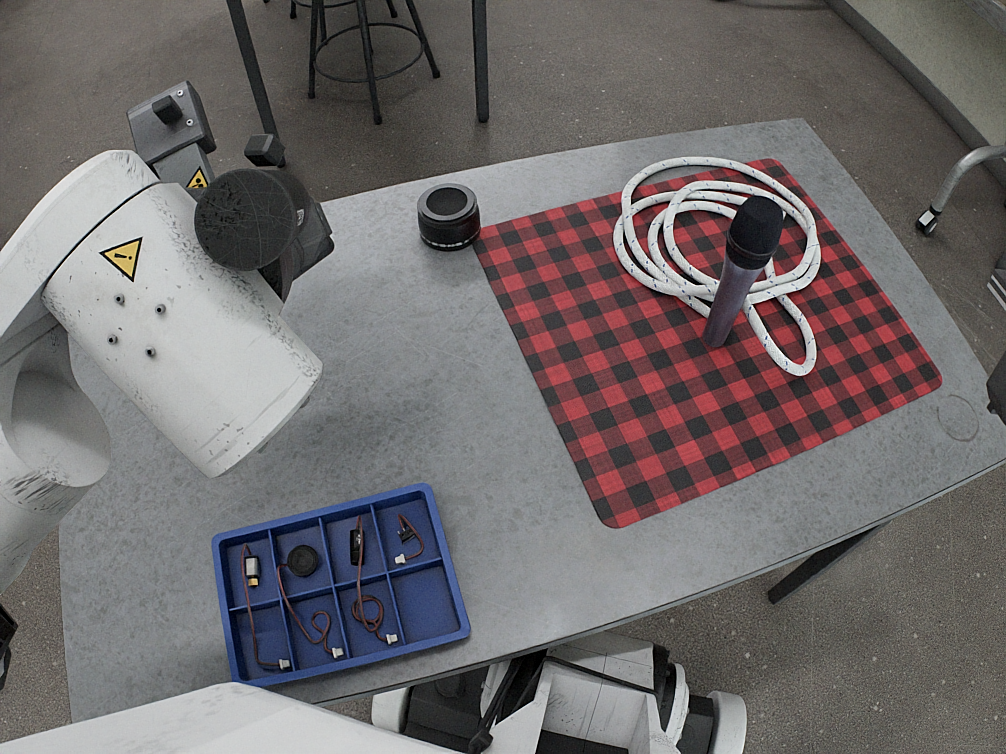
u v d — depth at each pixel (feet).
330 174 6.105
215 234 0.709
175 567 1.876
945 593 4.087
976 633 3.918
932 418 2.129
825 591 4.149
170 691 1.685
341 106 6.645
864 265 2.477
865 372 2.218
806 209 2.529
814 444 2.080
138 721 0.216
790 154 2.801
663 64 7.054
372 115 6.551
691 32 7.453
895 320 2.336
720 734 3.140
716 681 3.882
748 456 2.062
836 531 1.934
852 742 3.620
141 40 7.669
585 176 2.692
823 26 7.763
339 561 1.891
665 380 2.201
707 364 2.233
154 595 1.828
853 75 7.170
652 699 1.813
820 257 2.451
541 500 2.000
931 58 6.708
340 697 1.705
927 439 2.088
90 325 0.709
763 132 2.873
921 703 3.707
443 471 2.046
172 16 7.954
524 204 2.608
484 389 2.190
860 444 2.083
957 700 3.690
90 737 0.199
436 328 2.310
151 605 1.812
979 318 5.313
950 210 6.015
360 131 6.422
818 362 2.238
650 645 2.172
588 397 2.169
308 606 1.822
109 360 0.734
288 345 0.828
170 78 7.108
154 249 0.717
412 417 2.139
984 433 2.095
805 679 3.857
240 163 6.229
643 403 2.158
